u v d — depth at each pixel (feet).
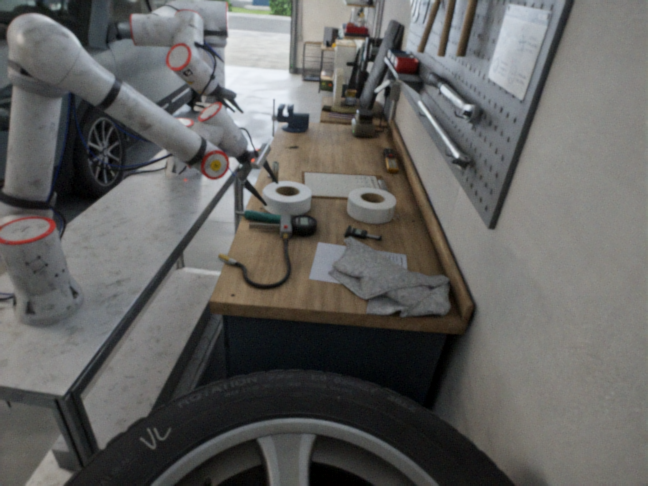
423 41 4.358
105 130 10.363
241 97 20.081
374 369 3.550
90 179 9.446
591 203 1.899
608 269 1.755
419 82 5.223
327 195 4.816
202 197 5.102
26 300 3.068
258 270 3.516
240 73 24.985
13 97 2.932
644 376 1.523
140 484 1.767
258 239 3.930
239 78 23.753
